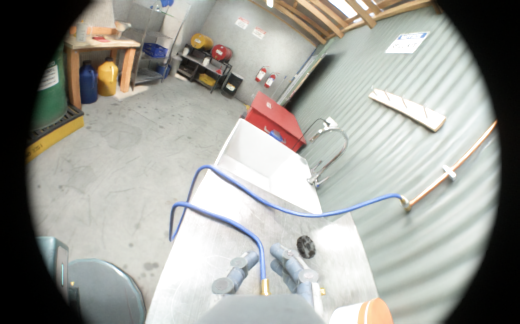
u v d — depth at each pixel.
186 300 0.181
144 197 0.974
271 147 1.045
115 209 0.764
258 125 1.155
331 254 0.477
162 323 0.133
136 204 0.897
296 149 1.273
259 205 0.449
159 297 0.160
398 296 0.263
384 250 0.389
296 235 0.449
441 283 0.180
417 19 0.491
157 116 1.634
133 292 0.427
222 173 0.429
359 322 0.211
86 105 0.976
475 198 0.184
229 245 0.305
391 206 0.446
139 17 1.127
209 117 2.382
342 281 0.406
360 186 0.618
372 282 0.344
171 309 0.157
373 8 0.894
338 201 0.694
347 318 0.244
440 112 0.351
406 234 0.344
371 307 0.225
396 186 0.451
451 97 0.306
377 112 0.683
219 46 2.582
